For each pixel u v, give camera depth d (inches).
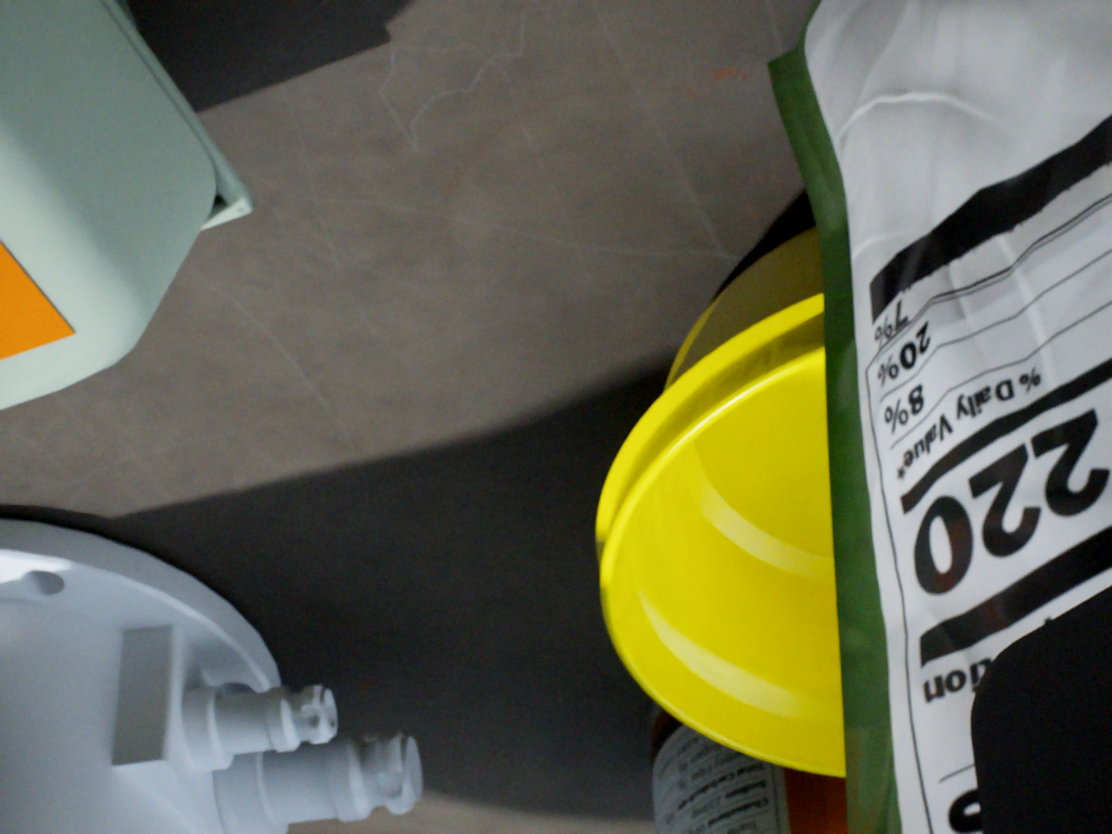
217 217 14.30
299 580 19.32
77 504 18.48
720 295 16.37
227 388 17.49
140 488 18.35
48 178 12.31
